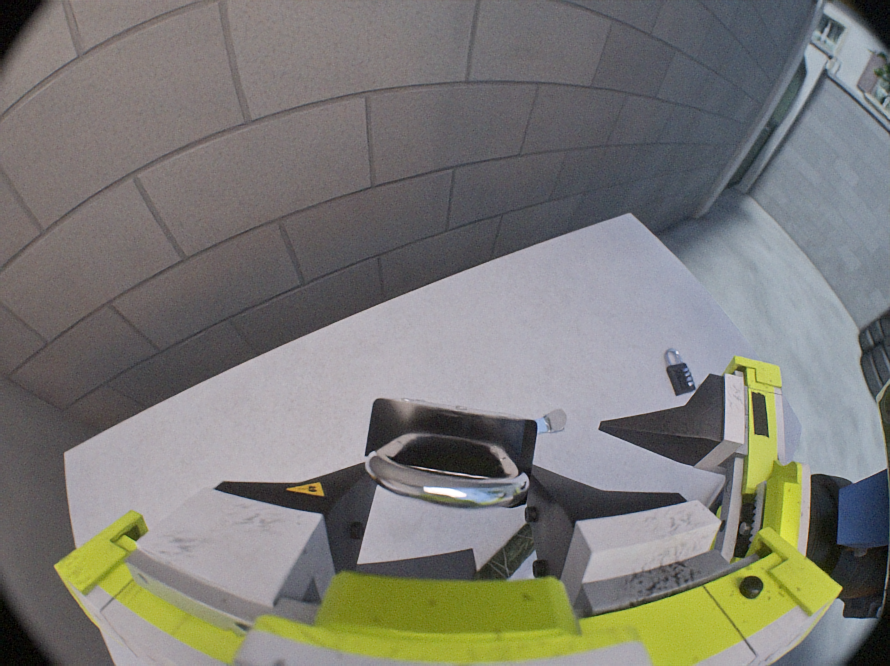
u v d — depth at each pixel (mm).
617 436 145
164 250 421
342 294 810
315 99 395
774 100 1176
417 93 476
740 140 1538
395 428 99
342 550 73
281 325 762
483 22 402
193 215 416
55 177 199
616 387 499
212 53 250
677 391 494
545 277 614
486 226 916
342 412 436
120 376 519
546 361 514
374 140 515
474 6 369
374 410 100
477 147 652
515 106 600
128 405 592
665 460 434
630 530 57
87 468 301
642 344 553
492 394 475
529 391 483
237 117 346
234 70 288
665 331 578
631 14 465
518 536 349
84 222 278
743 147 1573
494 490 60
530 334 539
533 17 421
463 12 373
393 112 486
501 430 97
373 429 99
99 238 314
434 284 576
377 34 353
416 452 97
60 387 396
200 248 469
